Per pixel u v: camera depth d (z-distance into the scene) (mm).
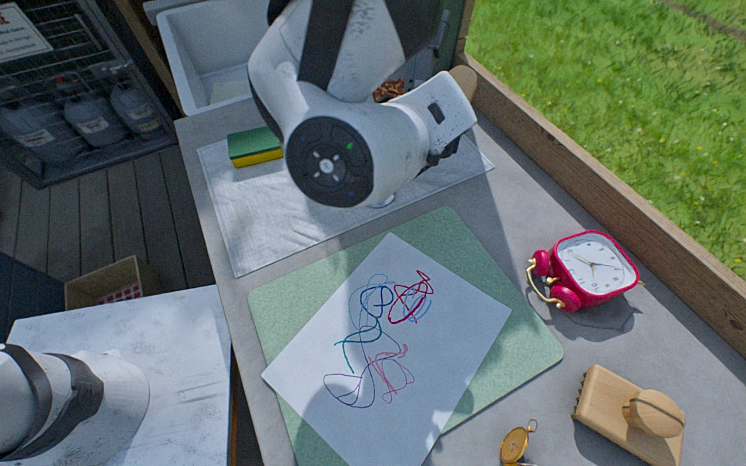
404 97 338
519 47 2963
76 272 1520
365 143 225
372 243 527
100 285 1398
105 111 1777
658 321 456
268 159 627
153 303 616
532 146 609
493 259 508
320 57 239
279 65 255
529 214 557
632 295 477
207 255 1554
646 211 471
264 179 609
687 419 393
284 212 567
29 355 379
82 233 1637
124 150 1847
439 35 352
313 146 232
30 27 1305
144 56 1873
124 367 530
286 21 251
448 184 594
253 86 278
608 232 534
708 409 398
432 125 338
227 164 632
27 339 585
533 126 588
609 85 2655
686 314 460
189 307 610
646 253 491
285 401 408
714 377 416
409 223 547
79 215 1703
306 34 222
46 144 1713
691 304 460
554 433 388
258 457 1125
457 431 391
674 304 468
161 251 1571
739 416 393
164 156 1916
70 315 607
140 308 611
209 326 591
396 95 700
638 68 2757
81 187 1800
